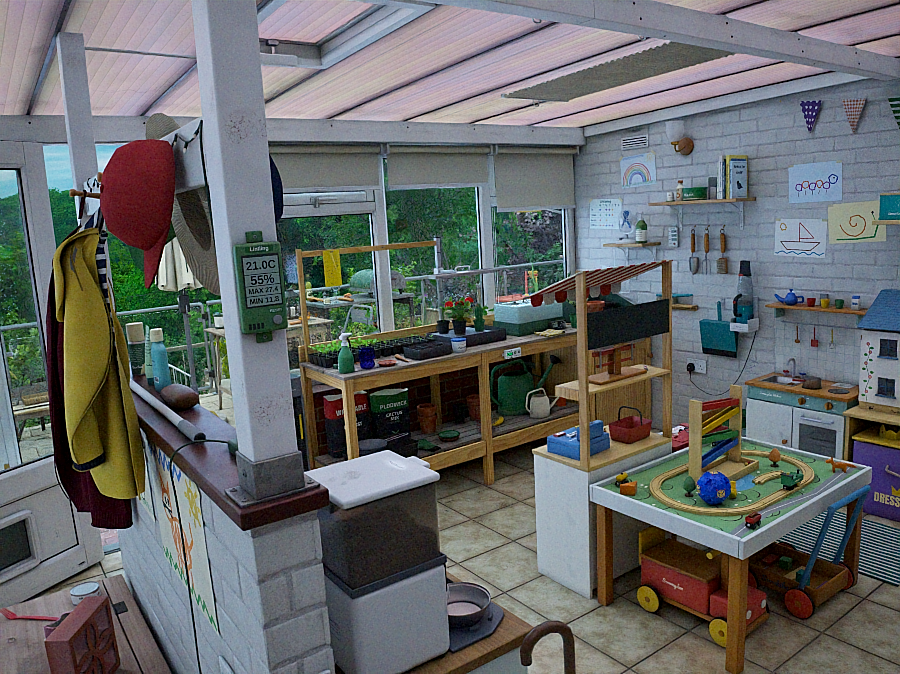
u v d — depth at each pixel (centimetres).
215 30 90.6
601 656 240.7
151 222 112.5
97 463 143.0
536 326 431.3
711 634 243.0
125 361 148.3
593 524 273.3
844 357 369.6
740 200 391.0
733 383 430.8
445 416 453.8
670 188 447.6
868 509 332.6
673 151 441.6
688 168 434.5
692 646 242.3
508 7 187.1
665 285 286.5
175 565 151.9
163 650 189.0
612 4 206.2
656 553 266.7
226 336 102.2
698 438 260.2
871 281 354.0
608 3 205.2
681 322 456.3
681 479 270.7
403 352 393.2
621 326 270.9
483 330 412.8
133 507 192.4
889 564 283.7
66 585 310.2
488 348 393.4
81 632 159.4
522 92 338.1
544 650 246.5
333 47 258.5
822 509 242.5
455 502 382.3
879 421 320.5
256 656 109.3
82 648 162.3
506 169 470.7
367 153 409.1
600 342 264.9
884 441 323.1
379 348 385.0
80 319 137.3
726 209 417.0
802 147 373.0
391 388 427.8
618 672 231.5
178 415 144.8
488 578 299.3
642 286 478.3
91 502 184.7
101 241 142.5
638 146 462.5
